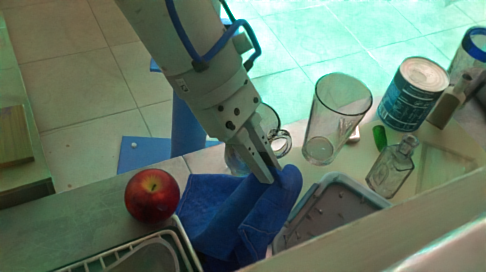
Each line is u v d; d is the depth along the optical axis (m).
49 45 2.124
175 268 0.578
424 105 0.814
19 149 0.697
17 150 0.695
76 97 1.951
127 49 2.177
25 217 0.666
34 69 2.018
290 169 0.565
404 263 0.182
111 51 2.158
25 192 0.690
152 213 0.637
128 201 0.641
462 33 2.635
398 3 2.741
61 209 0.682
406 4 2.746
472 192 0.277
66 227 0.665
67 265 0.615
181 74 0.434
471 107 0.946
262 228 0.529
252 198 0.558
